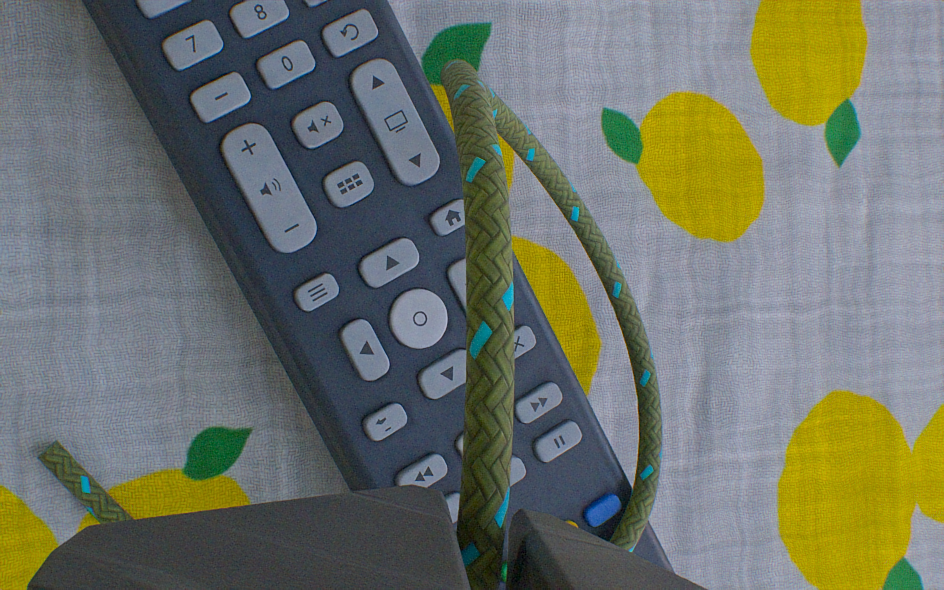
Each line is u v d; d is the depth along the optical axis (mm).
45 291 240
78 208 242
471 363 120
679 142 283
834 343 297
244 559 78
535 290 271
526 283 247
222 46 225
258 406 253
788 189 292
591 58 274
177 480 248
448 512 120
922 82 304
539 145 236
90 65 243
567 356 274
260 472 254
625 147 279
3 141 238
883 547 301
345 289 234
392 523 103
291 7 231
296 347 232
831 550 297
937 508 306
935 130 305
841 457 298
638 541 254
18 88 238
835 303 297
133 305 245
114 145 244
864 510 300
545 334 248
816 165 295
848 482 298
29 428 240
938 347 306
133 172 245
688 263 284
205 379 250
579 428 250
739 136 288
